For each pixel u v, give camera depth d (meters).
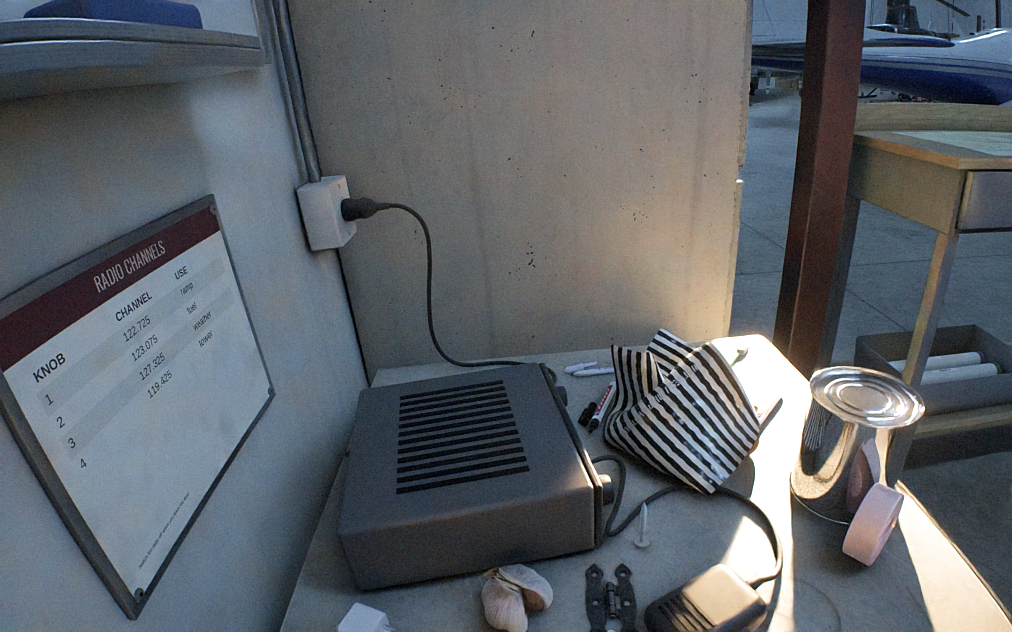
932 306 1.144
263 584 0.497
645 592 0.442
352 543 0.430
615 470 0.584
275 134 0.620
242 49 0.369
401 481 0.473
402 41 0.683
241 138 0.533
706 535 0.490
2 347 0.238
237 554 0.458
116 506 0.310
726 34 0.682
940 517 1.316
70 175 0.299
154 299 0.370
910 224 3.601
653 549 0.483
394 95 0.714
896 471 0.450
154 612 0.338
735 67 0.701
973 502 1.338
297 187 0.680
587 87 0.713
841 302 1.559
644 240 0.811
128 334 0.339
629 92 0.716
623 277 0.838
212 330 0.445
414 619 0.439
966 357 1.519
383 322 0.866
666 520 0.512
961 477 1.430
